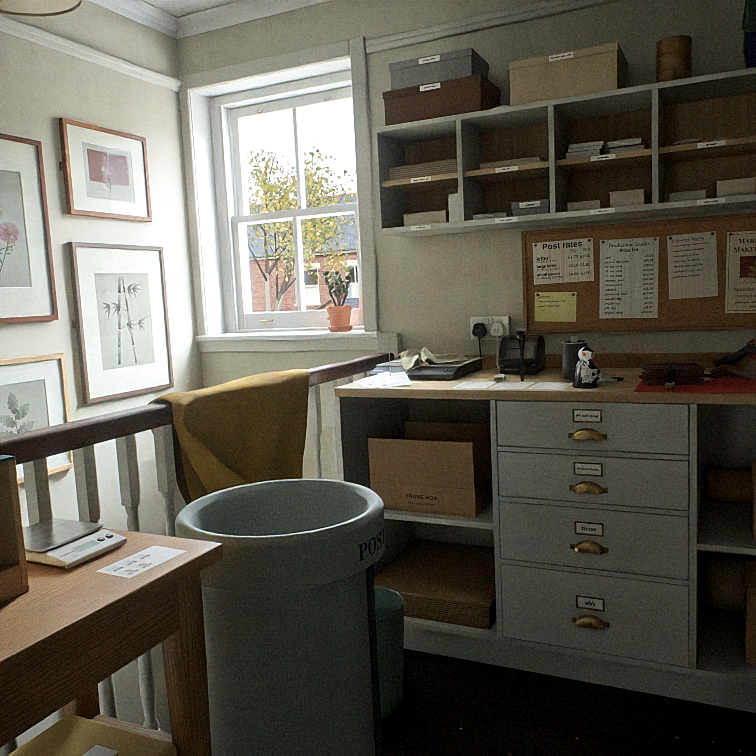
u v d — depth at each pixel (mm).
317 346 3012
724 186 2135
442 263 2748
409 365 2467
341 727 1404
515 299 2644
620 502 1986
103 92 2769
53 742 1240
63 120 2575
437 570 2512
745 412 2332
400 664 2027
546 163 2316
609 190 2451
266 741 1368
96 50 2709
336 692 1394
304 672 1354
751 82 2114
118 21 2837
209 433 1804
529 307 2612
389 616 1962
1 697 901
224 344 3217
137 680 2949
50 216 2552
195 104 3181
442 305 2769
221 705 1412
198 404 1750
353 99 2801
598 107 2325
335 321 2982
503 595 2169
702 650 2051
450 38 2629
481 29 2570
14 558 1061
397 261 2827
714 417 2373
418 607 2333
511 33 2534
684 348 2419
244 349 3174
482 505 2295
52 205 2560
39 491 1366
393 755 1837
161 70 3057
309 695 1360
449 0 2613
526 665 2208
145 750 1205
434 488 2278
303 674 1354
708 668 1955
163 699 3088
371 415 2547
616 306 2480
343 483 1633
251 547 1278
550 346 2611
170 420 1670
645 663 2011
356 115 2804
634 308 2455
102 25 2763
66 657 991
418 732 1928
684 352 2420
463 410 2748
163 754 1197
